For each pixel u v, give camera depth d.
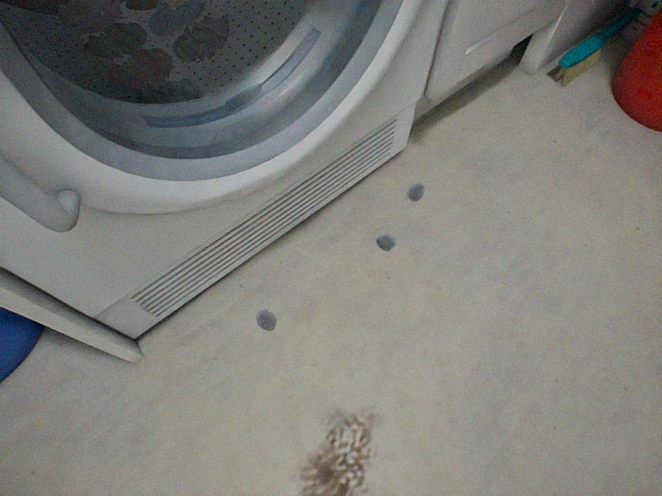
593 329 0.647
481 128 0.836
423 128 0.835
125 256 0.454
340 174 0.671
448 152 0.807
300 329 0.642
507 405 0.594
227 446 0.566
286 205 0.623
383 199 0.756
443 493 0.542
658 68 0.757
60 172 0.275
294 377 0.609
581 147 0.818
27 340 0.600
